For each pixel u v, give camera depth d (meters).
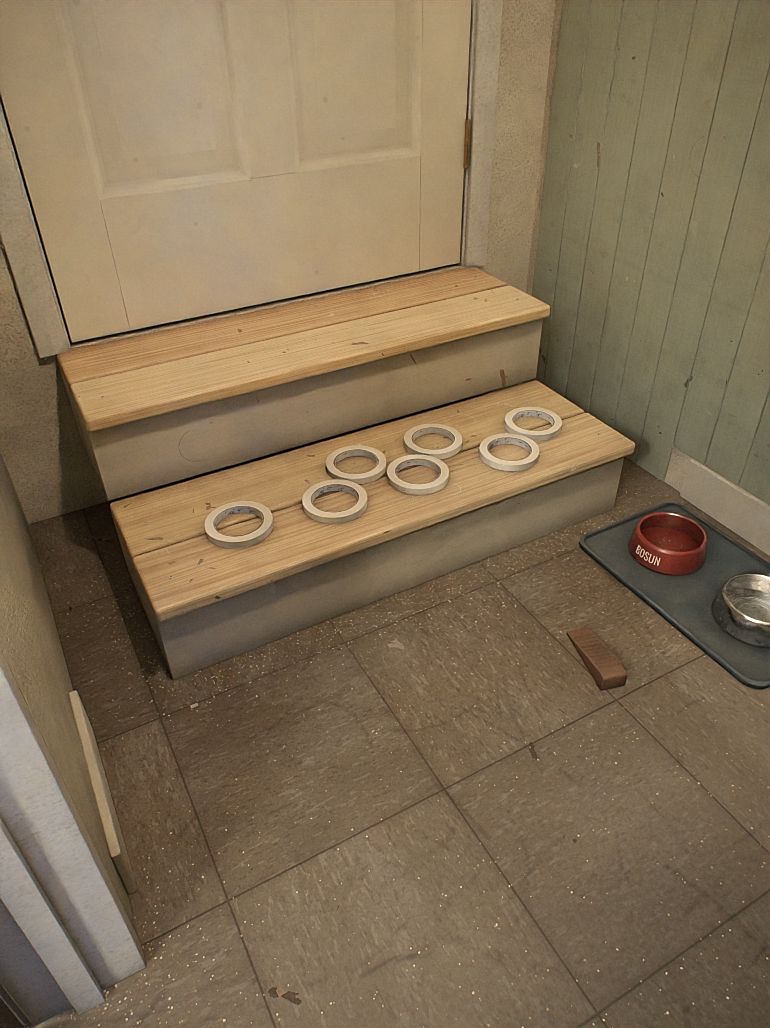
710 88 1.207
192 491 1.276
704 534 1.350
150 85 1.197
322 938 0.855
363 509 1.218
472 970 0.826
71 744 0.840
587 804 0.984
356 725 1.089
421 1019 0.789
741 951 0.838
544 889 0.896
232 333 1.389
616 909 0.876
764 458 1.329
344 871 0.917
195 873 0.917
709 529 1.436
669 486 1.560
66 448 1.442
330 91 1.336
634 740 1.062
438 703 1.119
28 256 1.224
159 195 1.286
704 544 1.330
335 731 1.082
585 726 1.082
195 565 1.121
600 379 1.644
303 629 1.243
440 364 1.447
